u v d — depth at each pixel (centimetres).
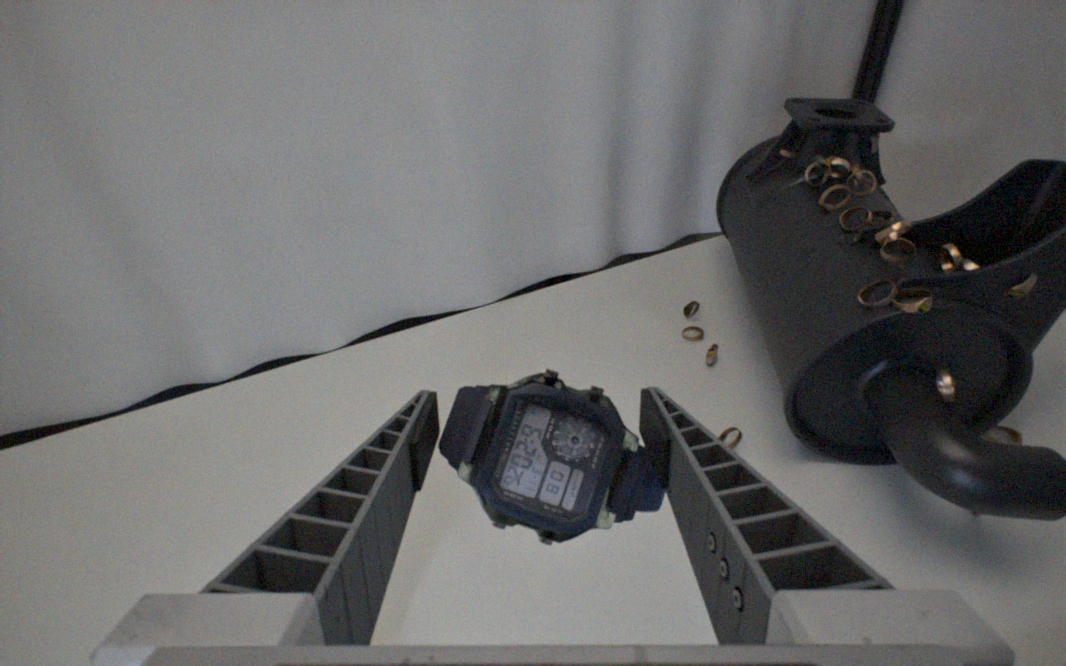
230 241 50.3
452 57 49.1
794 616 7.3
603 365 54.2
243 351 56.1
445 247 58.9
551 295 65.0
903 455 34.1
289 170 48.4
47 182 42.6
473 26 48.8
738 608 9.3
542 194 61.8
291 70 45.4
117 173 43.3
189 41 41.4
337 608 9.0
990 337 35.6
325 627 8.5
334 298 56.5
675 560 37.3
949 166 66.6
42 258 44.4
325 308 56.2
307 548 10.6
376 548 11.2
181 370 55.0
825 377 39.2
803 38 65.4
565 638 33.7
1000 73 59.0
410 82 49.1
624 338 57.4
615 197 65.9
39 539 42.0
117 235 46.2
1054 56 54.3
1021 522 37.9
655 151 64.5
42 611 37.3
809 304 39.9
